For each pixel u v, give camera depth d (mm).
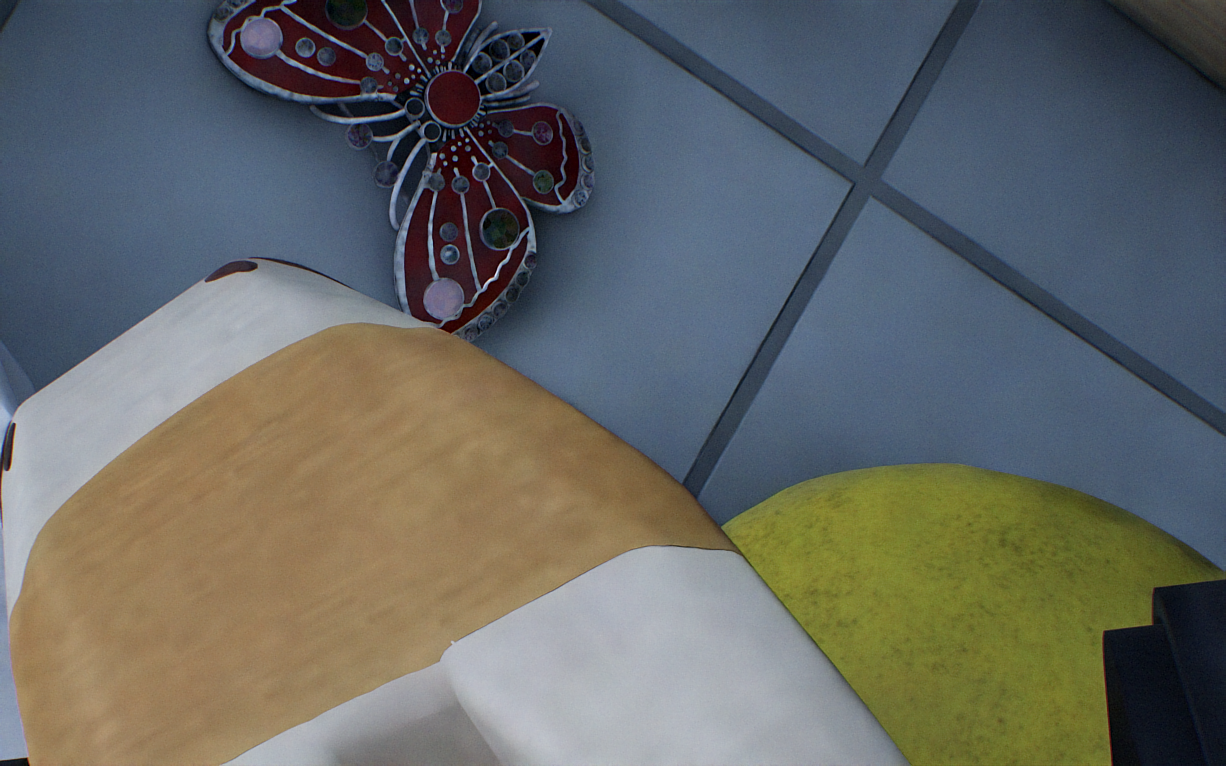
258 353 122
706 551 109
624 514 110
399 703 109
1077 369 421
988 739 340
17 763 121
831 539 355
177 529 116
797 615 349
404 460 113
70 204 388
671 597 107
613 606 107
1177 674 113
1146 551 358
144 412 123
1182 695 111
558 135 400
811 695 104
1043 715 340
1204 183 428
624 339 405
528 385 115
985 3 421
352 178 397
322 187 396
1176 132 427
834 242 413
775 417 410
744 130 411
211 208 392
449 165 393
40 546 119
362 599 110
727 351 409
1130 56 426
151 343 130
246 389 120
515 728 106
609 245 405
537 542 110
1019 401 419
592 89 406
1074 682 342
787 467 410
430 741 109
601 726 105
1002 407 418
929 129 418
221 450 118
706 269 409
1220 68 412
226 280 132
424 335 119
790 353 411
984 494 359
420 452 113
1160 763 108
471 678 108
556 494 110
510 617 109
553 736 106
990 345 418
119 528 117
